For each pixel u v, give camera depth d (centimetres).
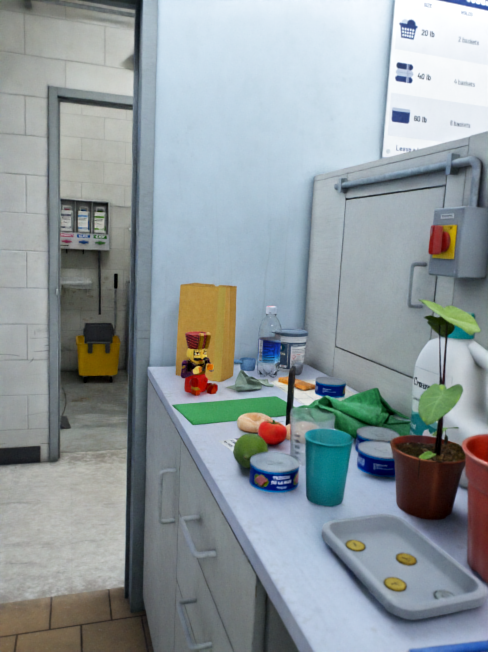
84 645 178.0
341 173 171.3
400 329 140.2
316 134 188.9
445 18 194.5
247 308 191.0
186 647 117.7
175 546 130.5
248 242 187.5
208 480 98.9
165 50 170.4
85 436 366.4
